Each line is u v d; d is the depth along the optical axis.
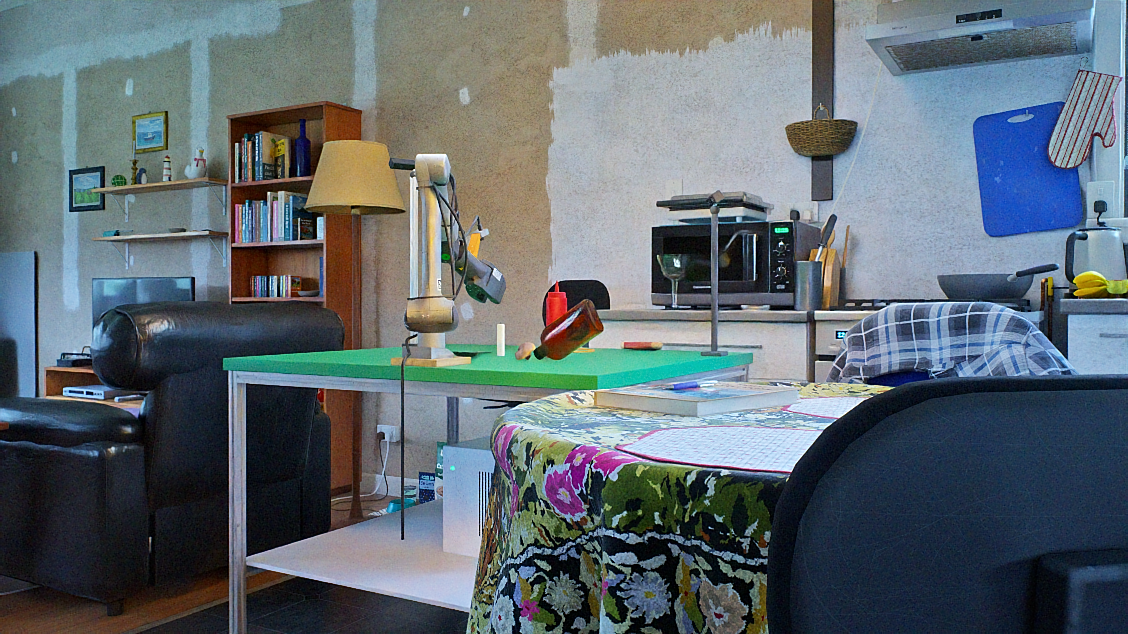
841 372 1.803
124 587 2.627
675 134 3.578
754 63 3.415
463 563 2.395
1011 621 0.575
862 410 0.577
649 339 2.989
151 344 2.585
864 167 3.220
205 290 4.963
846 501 0.563
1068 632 0.546
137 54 5.234
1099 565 0.550
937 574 0.567
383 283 4.332
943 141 3.089
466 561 2.414
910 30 2.669
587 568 0.935
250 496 3.033
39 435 2.716
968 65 3.025
